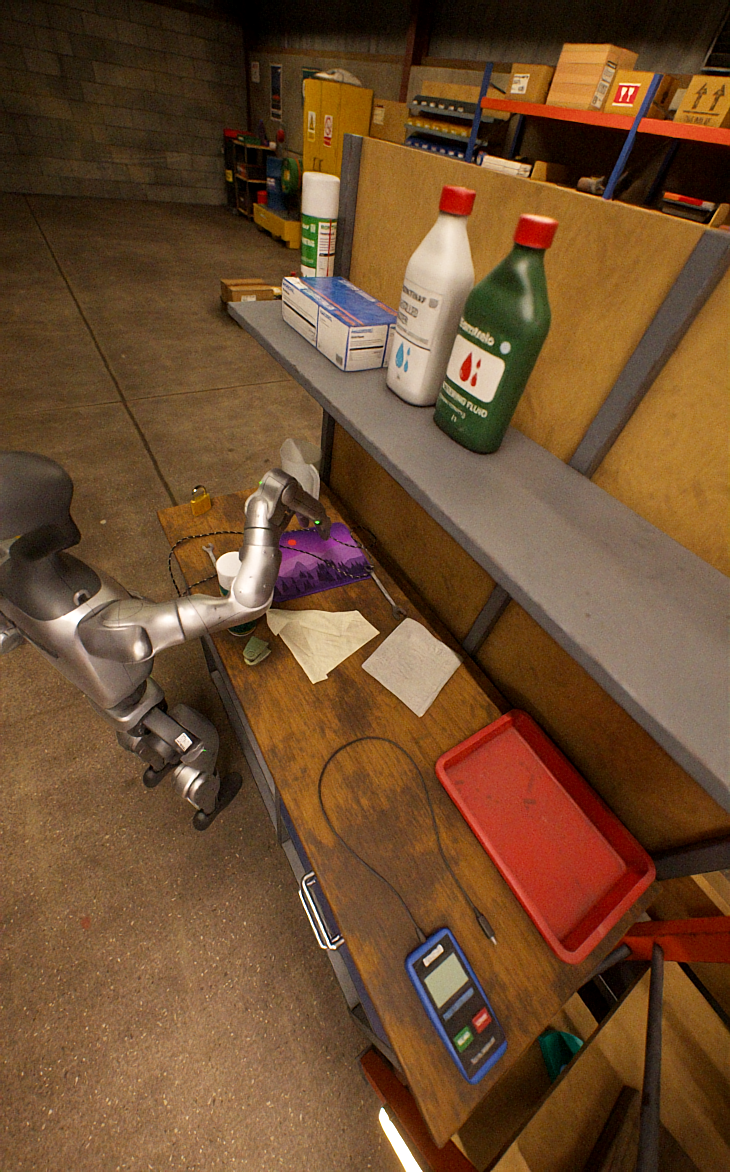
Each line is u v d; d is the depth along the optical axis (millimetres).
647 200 3192
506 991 554
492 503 487
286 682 804
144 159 7335
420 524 940
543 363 580
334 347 669
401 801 691
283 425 3137
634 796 680
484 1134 855
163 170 7549
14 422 2738
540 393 597
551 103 3190
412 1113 706
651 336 446
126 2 6159
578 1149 577
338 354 666
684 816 615
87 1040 1064
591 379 533
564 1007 996
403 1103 754
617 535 477
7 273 4450
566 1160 569
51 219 6051
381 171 716
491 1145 846
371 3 4954
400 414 603
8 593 590
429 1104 482
